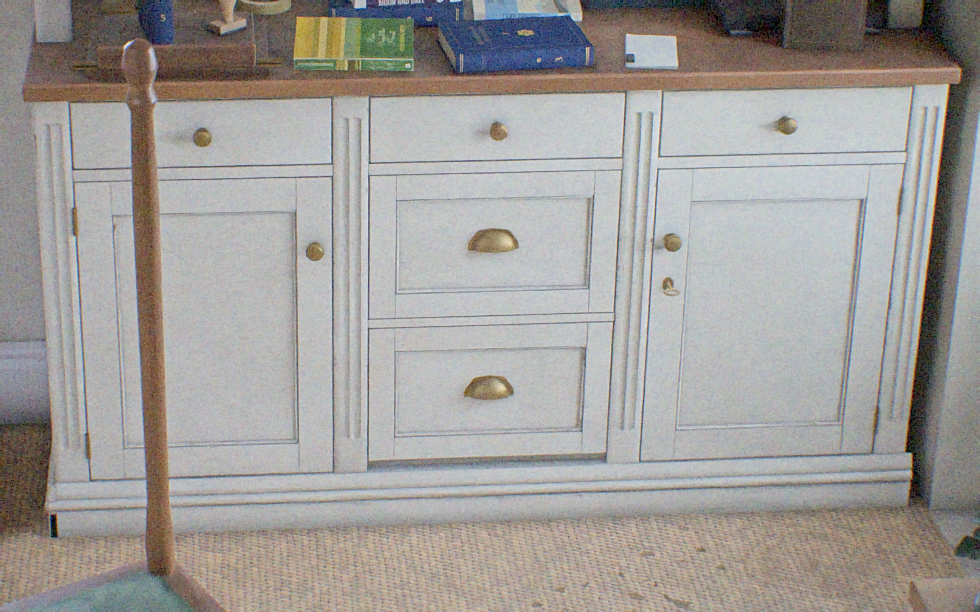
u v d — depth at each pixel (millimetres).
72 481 4008
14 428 4386
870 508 4171
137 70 2561
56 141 3738
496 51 3746
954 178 3980
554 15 3984
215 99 3732
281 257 3869
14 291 4305
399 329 3941
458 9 3936
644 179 3868
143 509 4031
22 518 4093
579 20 3990
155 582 2838
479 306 3937
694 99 3809
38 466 4259
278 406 3991
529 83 3745
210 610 2787
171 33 3719
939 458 4126
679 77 3766
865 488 4155
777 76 3782
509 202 3865
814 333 4031
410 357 3974
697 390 4058
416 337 3951
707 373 4045
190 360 3936
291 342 3940
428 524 4097
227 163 3779
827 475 4133
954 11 3957
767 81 3784
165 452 2788
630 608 3865
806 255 3963
